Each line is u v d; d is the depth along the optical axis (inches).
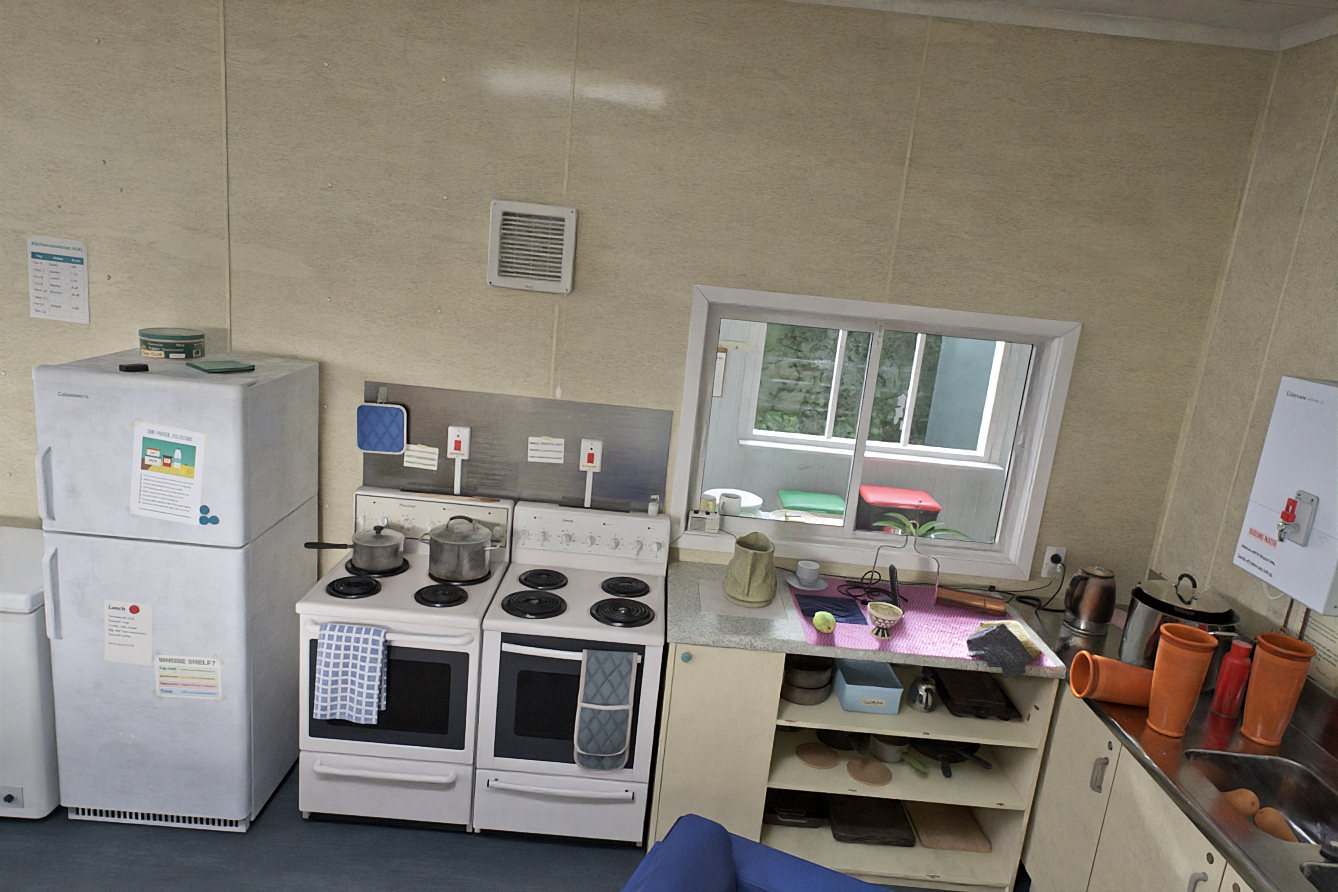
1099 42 121.77
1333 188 109.60
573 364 132.16
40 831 119.01
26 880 110.68
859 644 115.68
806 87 123.10
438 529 126.37
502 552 134.42
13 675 113.66
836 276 129.12
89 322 130.78
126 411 106.59
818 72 122.65
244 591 112.81
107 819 121.18
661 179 125.97
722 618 119.39
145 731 116.58
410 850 122.02
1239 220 126.66
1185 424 134.13
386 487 136.35
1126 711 106.14
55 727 119.07
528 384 132.86
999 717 124.55
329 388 133.05
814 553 138.34
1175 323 130.70
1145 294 129.71
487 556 126.81
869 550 138.93
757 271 128.95
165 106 123.78
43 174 125.92
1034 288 129.51
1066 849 112.91
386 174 125.85
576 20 121.02
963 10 120.19
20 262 128.78
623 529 133.50
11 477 136.32
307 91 123.29
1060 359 131.20
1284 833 94.37
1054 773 117.77
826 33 121.49
